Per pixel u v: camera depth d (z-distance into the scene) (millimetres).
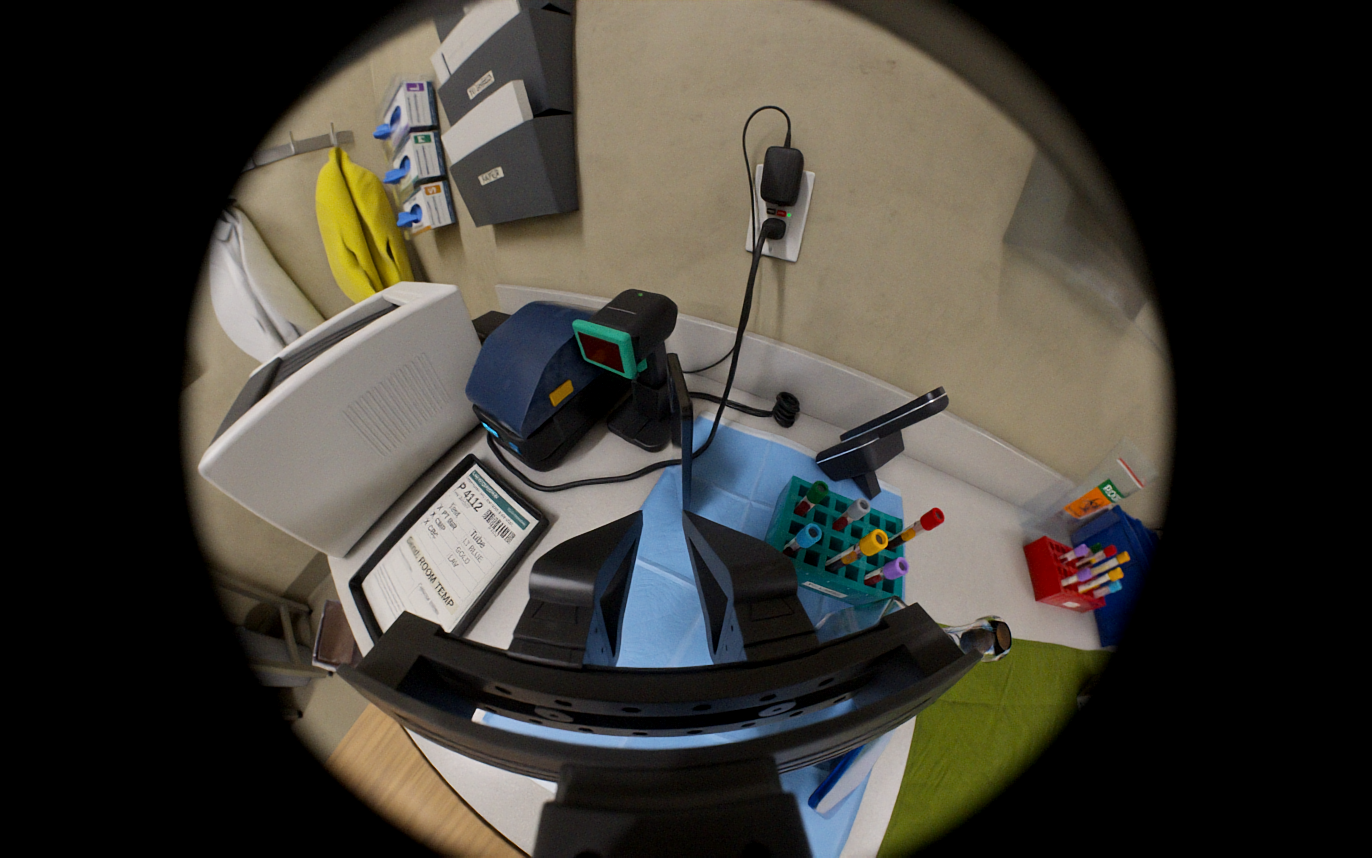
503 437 269
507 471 292
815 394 367
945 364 249
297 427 104
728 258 321
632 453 329
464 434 316
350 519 165
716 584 93
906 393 296
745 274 325
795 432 368
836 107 141
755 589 59
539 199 314
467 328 269
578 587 56
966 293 187
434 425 265
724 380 435
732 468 316
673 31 127
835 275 268
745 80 155
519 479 286
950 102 78
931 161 129
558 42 139
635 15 115
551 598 55
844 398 345
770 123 182
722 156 231
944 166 124
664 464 310
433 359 239
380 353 175
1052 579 121
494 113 193
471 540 217
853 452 259
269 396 78
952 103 77
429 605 158
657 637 180
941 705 98
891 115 120
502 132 221
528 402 231
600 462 315
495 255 518
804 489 252
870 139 148
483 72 153
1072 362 124
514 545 223
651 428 342
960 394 254
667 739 116
